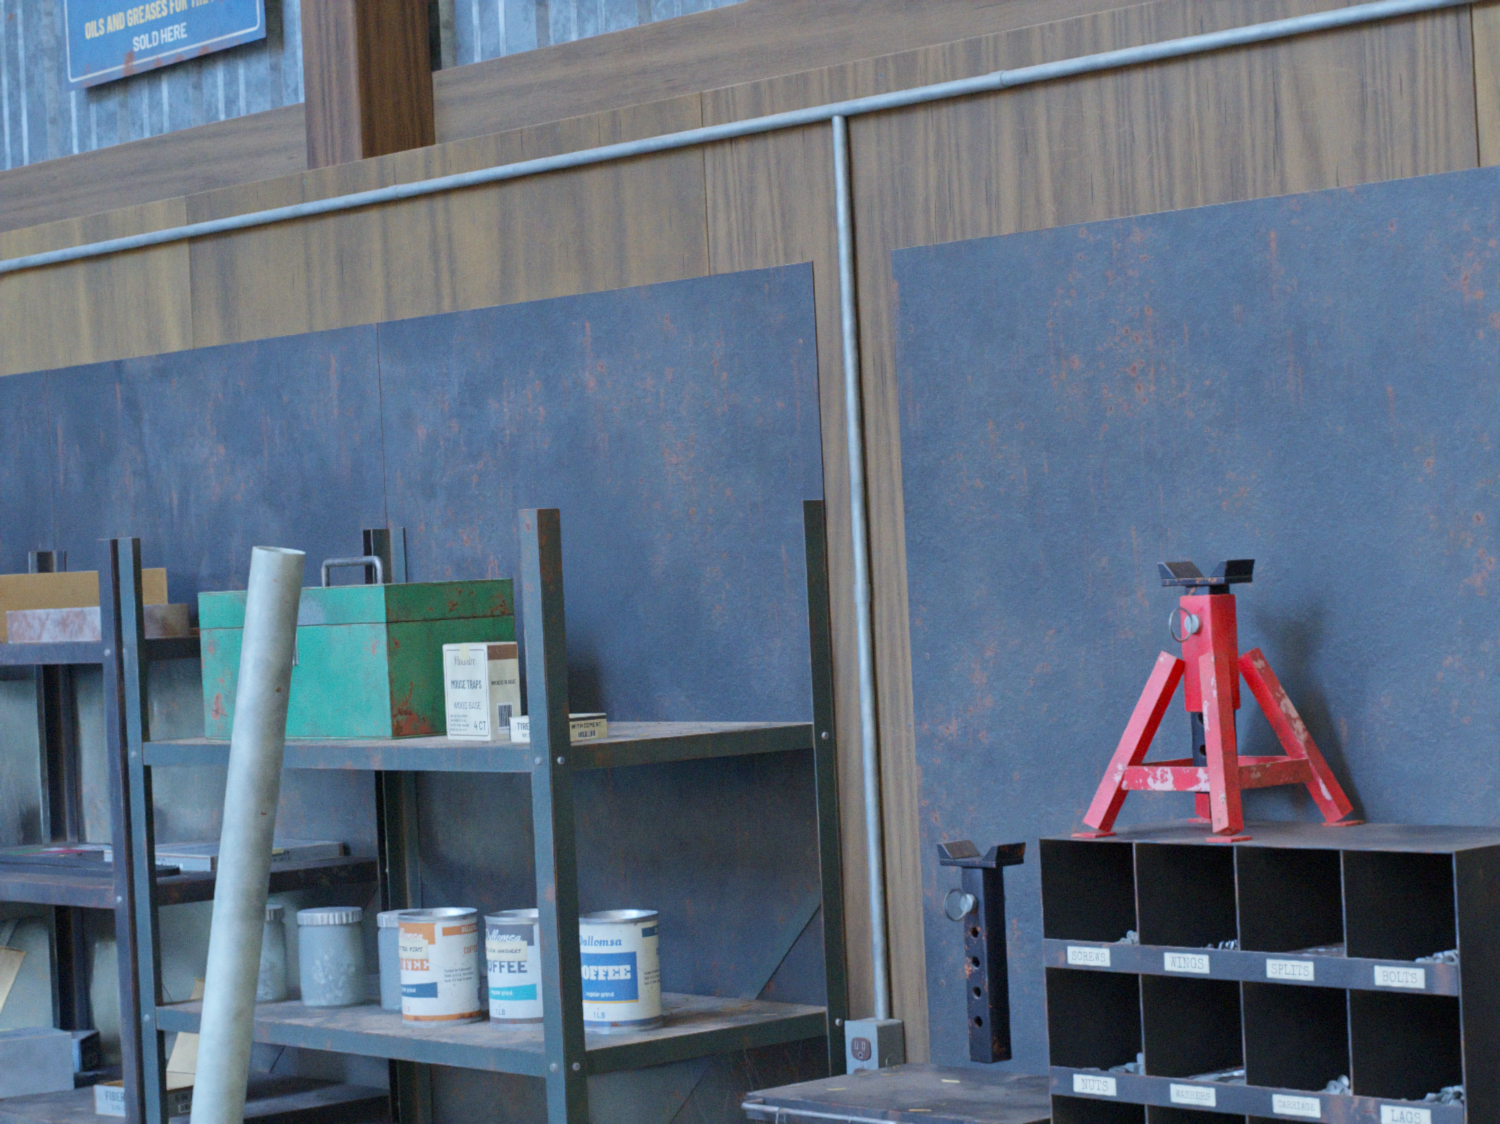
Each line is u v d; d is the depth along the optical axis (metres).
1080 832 3.879
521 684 4.905
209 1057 2.230
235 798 2.218
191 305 5.498
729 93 4.546
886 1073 4.263
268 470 5.348
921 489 4.306
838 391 4.413
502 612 4.652
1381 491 3.785
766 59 4.715
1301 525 3.868
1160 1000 3.763
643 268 4.685
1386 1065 3.573
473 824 4.998
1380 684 3.795
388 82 5.209
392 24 5.217
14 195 6.178
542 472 4.854
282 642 2.211
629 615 4.726
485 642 4.629
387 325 5.109
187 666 5.534
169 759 4.741
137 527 5.628
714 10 4.790
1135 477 4.046
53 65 6.166
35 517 5.862
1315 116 3.837
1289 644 3.886
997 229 4.199
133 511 5.636
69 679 5.792
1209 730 3.726
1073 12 4.301
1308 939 3.714
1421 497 3.745
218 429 5.446
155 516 5.588
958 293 4.247
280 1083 5.274
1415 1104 3.477
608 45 4.958
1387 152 3.766
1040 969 4.185
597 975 4.300
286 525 5.318
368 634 4.537
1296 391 3.866
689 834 4.651
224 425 5.433
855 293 4.384
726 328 4.561
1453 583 3.718
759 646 4.535
